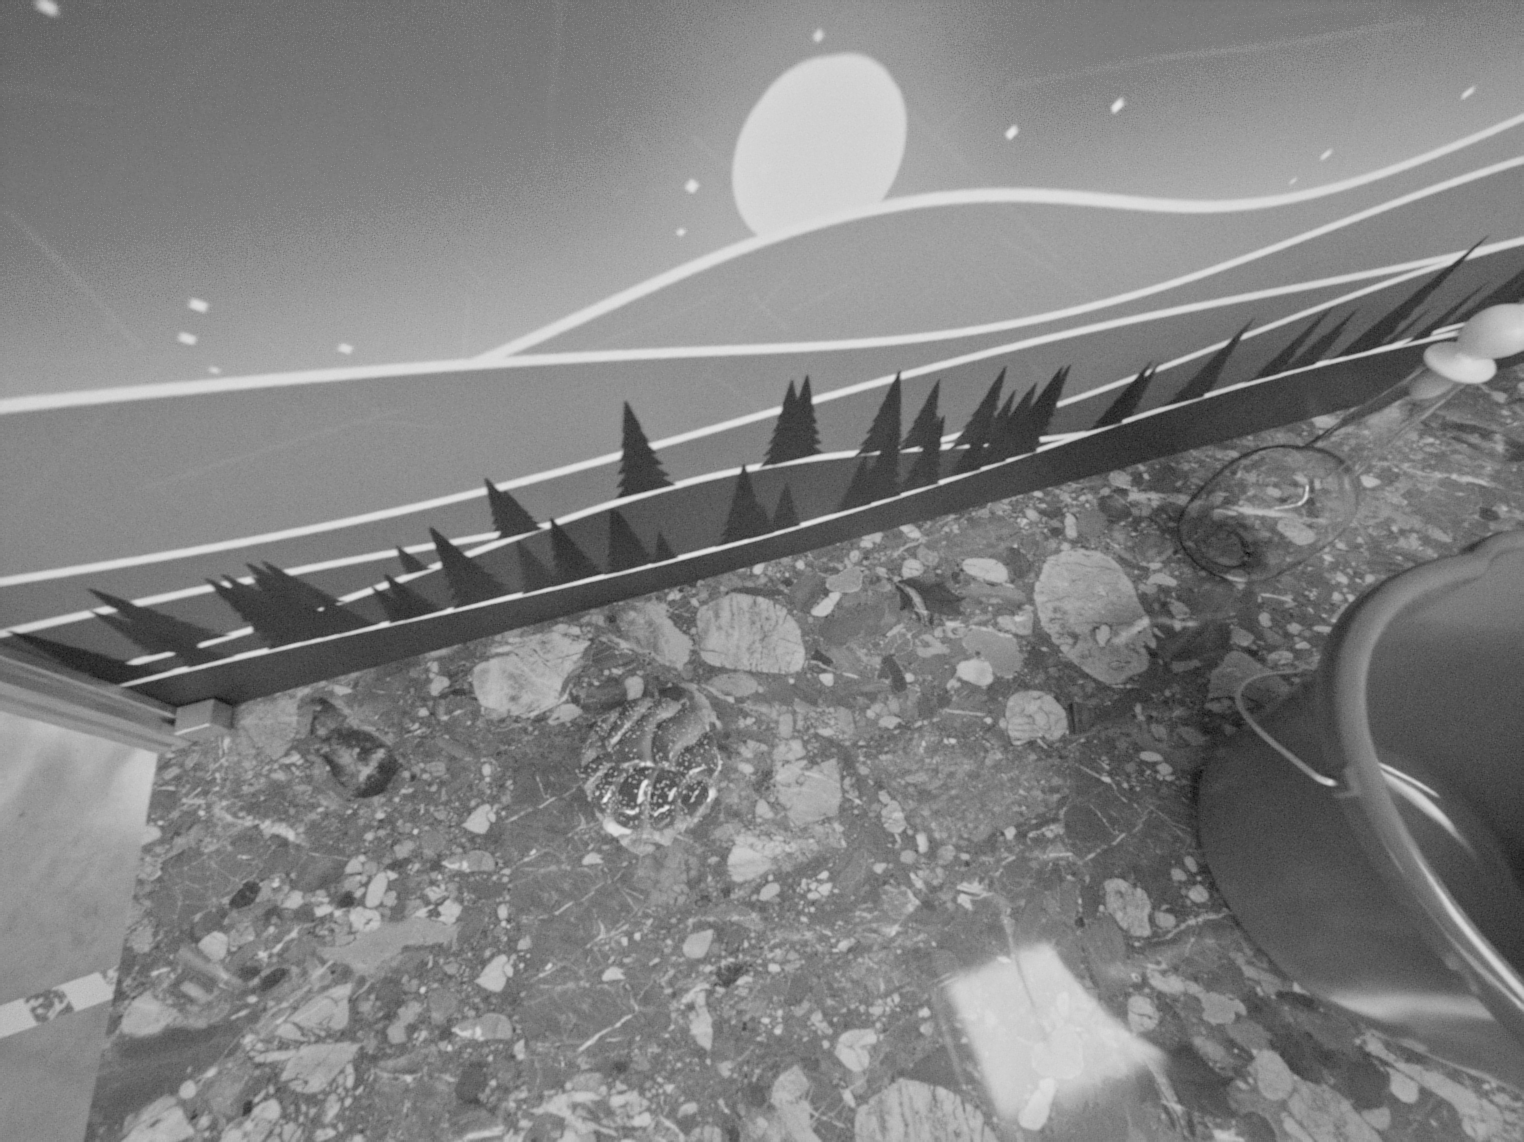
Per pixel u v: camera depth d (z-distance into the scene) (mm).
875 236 392
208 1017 498
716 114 307
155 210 275
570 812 572
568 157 303
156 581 454
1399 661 514
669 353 421
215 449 379
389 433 406
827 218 372
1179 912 535
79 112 245
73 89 240
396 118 272
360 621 567
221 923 529
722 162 327
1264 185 454
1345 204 497
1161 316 544
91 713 513
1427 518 738
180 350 326
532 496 498
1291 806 429
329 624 557
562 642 654
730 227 358
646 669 640
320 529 459
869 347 472
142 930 527
